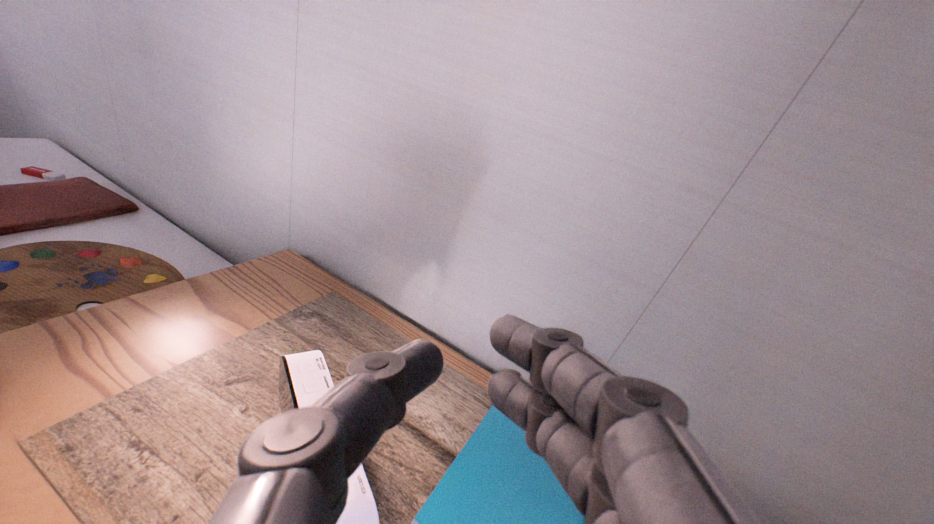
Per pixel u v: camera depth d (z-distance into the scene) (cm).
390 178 42.4
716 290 30.3
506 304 40.8
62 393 26.3
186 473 24.2
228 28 46.4
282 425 7.2
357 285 51.7
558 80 30.5
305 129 46.1
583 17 28.2
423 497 27.7
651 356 34.9
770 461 33.0
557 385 8.8
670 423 6.2
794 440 31.5
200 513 22.6
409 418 33.5
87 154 79.2
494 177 36.2
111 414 26.0
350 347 39.1
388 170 42.1
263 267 47.1
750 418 32.6
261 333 37.0
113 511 21.4
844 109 23.3
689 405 34.8
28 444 22.9
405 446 30.9
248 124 50.9
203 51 50.1
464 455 30.8
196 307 37.5
